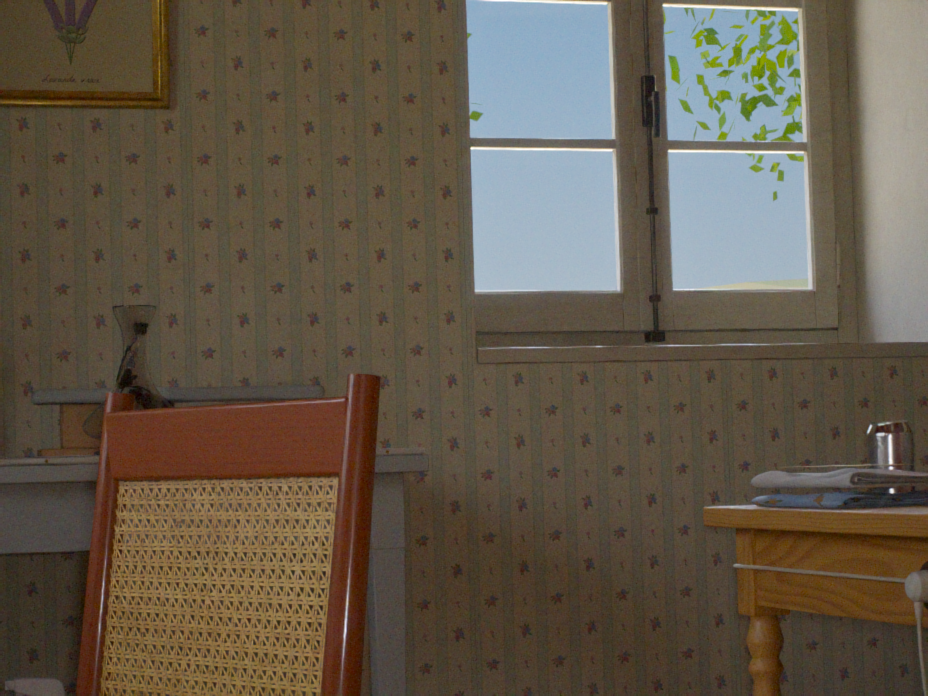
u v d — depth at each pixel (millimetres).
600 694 4290
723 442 4391
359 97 4222
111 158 4082
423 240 4241
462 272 4260
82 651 1903
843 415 4468
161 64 4100
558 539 4284
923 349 4527
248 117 4159
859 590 2803
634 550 4326
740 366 4411
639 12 4801
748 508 3038
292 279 4165
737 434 4401
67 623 4012
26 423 4012
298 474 1720
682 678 4339
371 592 3674
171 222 4107
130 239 4084
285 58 4185
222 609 1778
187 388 3946
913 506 2865
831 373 4466
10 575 3989
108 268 4069
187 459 1833
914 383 4517
